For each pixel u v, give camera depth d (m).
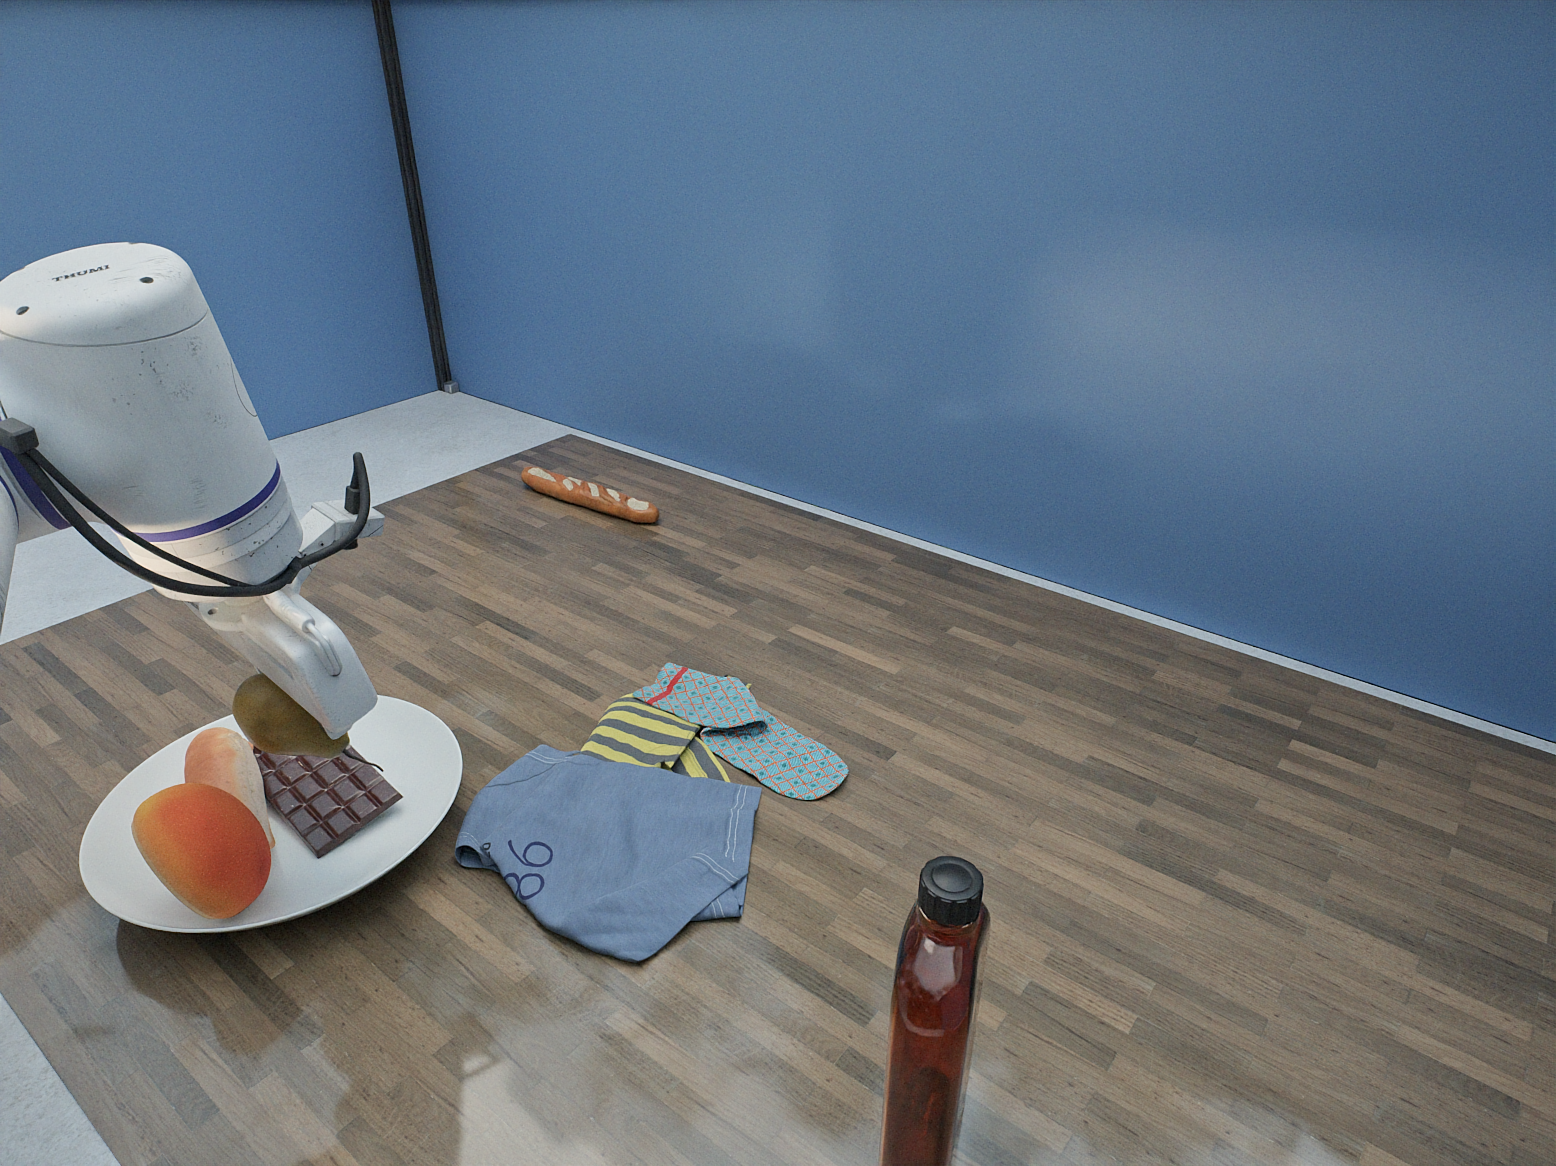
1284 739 0.937
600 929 0.725
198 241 1.454
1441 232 0.838
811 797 0.865
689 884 0.764
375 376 1.737
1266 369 0.964
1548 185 0.785
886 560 1.251
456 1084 0.636
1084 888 0.777
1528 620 0.908
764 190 1.246
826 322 1.265
